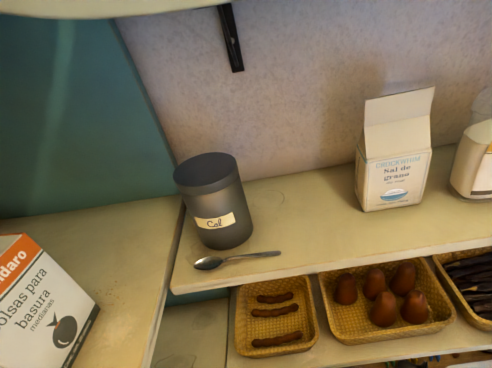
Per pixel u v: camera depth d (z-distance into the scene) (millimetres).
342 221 513
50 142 543
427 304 742
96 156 563
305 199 570
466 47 522
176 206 595
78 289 405
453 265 766
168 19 464
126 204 623
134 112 518
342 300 755
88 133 536
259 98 541
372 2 471
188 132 571
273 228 526
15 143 544
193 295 846
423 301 663
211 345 765
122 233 558
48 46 462
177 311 853
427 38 507
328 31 487
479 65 542
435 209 500
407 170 469
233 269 472
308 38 490
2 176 581
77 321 398
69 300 389
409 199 507
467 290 743
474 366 999
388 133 450
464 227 464
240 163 619
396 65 526
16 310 328
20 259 336
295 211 550
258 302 815
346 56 511
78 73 480
